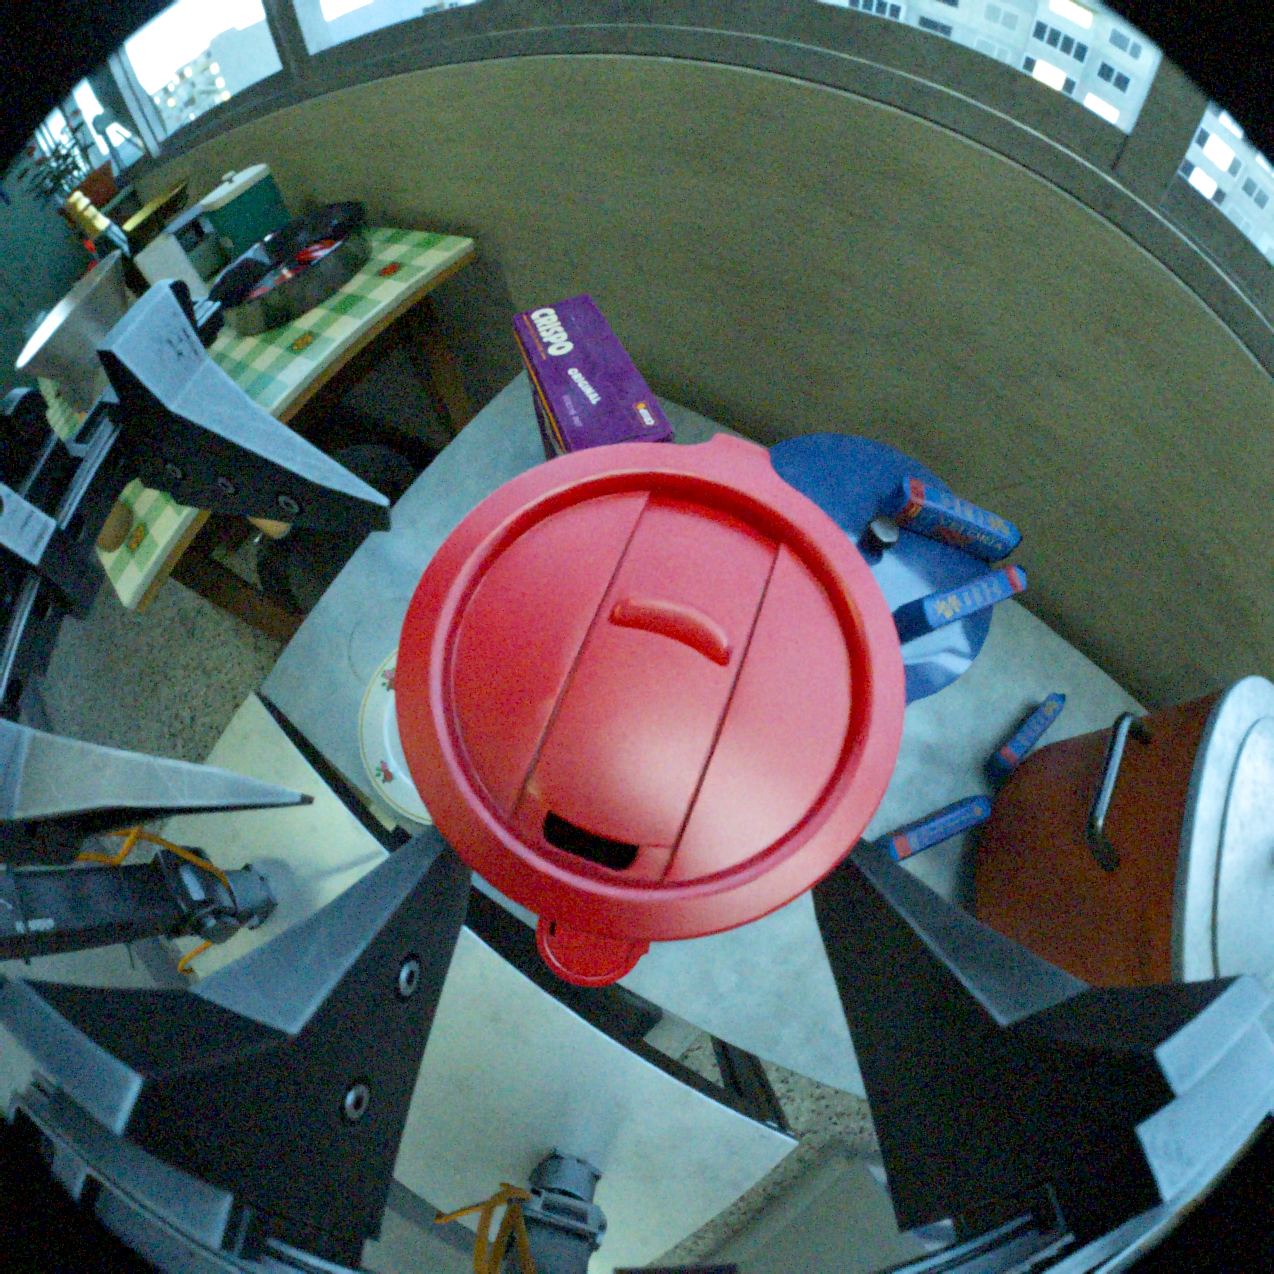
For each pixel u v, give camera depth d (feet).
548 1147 1.102
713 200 1.064
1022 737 1.323
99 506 0.246
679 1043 2.436
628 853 0.405
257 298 1.235
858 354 1.278
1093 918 0.713
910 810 1.383
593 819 0.211
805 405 1.580
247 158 1.404
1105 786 0.709
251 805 0.227
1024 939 0.947
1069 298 0.722
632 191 1.145
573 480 0.246
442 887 0.240
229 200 1.202
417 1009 0.204
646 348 1.754
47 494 0.200
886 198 0.812
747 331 1.440
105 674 3.701
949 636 1.068
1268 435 0.497
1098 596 1.343
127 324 0.186
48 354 0.502
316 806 1.452
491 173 1.255
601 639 0.235
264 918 1.312
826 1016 1.201
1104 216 0.521
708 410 1.881
